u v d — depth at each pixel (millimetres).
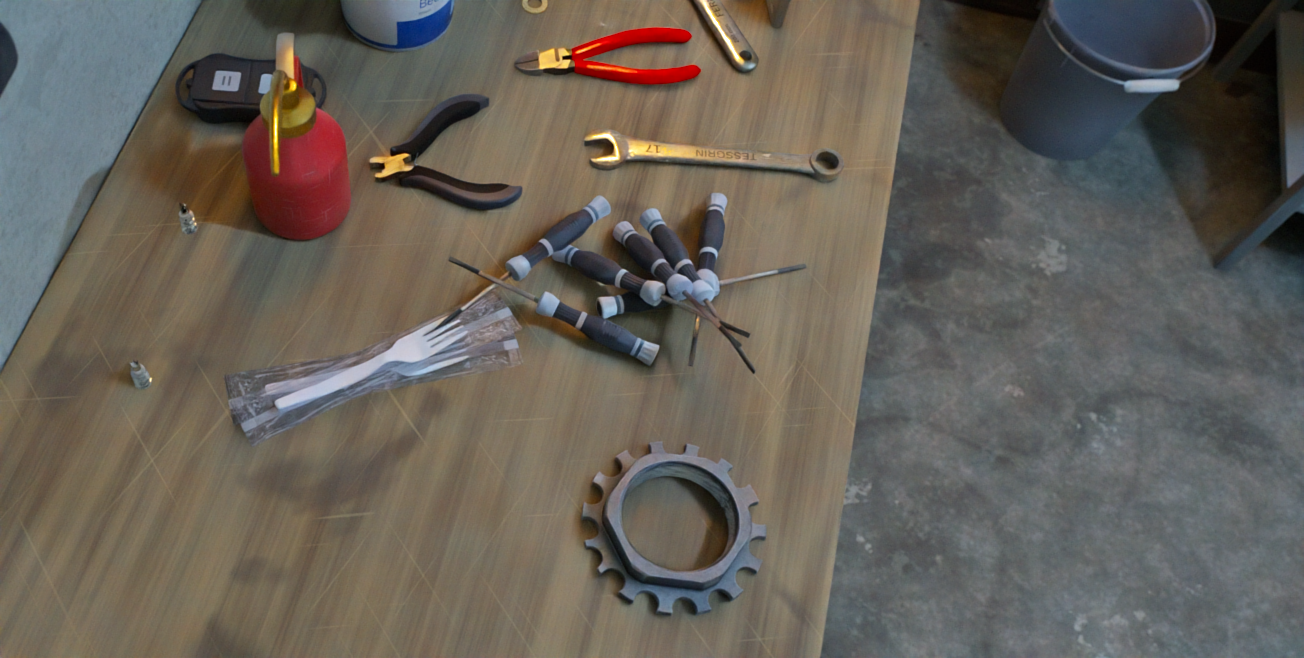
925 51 2199
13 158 773
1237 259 1963
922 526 1761
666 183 924
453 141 935
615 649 753
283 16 988
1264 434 1856
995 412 1855
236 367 835
